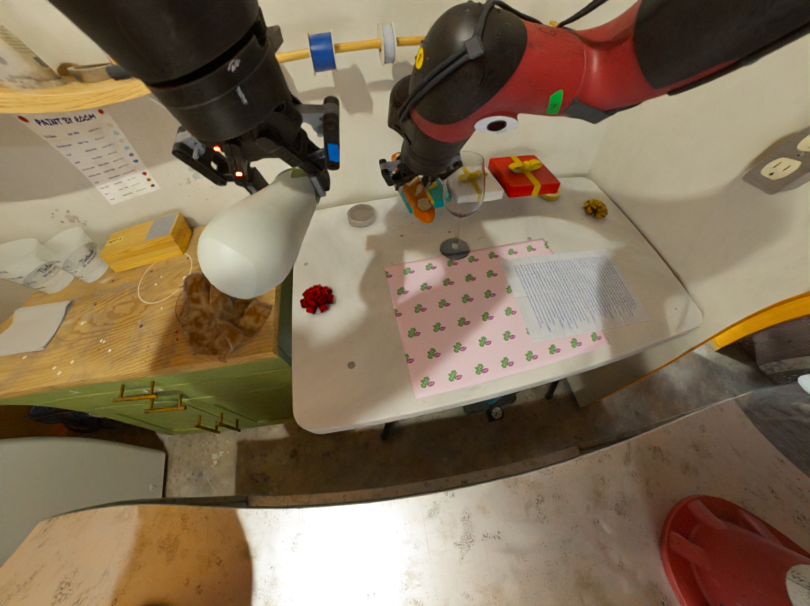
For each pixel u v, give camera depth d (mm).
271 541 338
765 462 357
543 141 734
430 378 488
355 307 576
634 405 1099
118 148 497
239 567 313
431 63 207
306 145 221
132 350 502
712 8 121
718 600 268
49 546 326
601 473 376
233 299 561
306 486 985
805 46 351
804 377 808
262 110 149
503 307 565
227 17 95
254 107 144
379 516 364
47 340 509
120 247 586
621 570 297
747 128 401
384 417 453
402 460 1040
